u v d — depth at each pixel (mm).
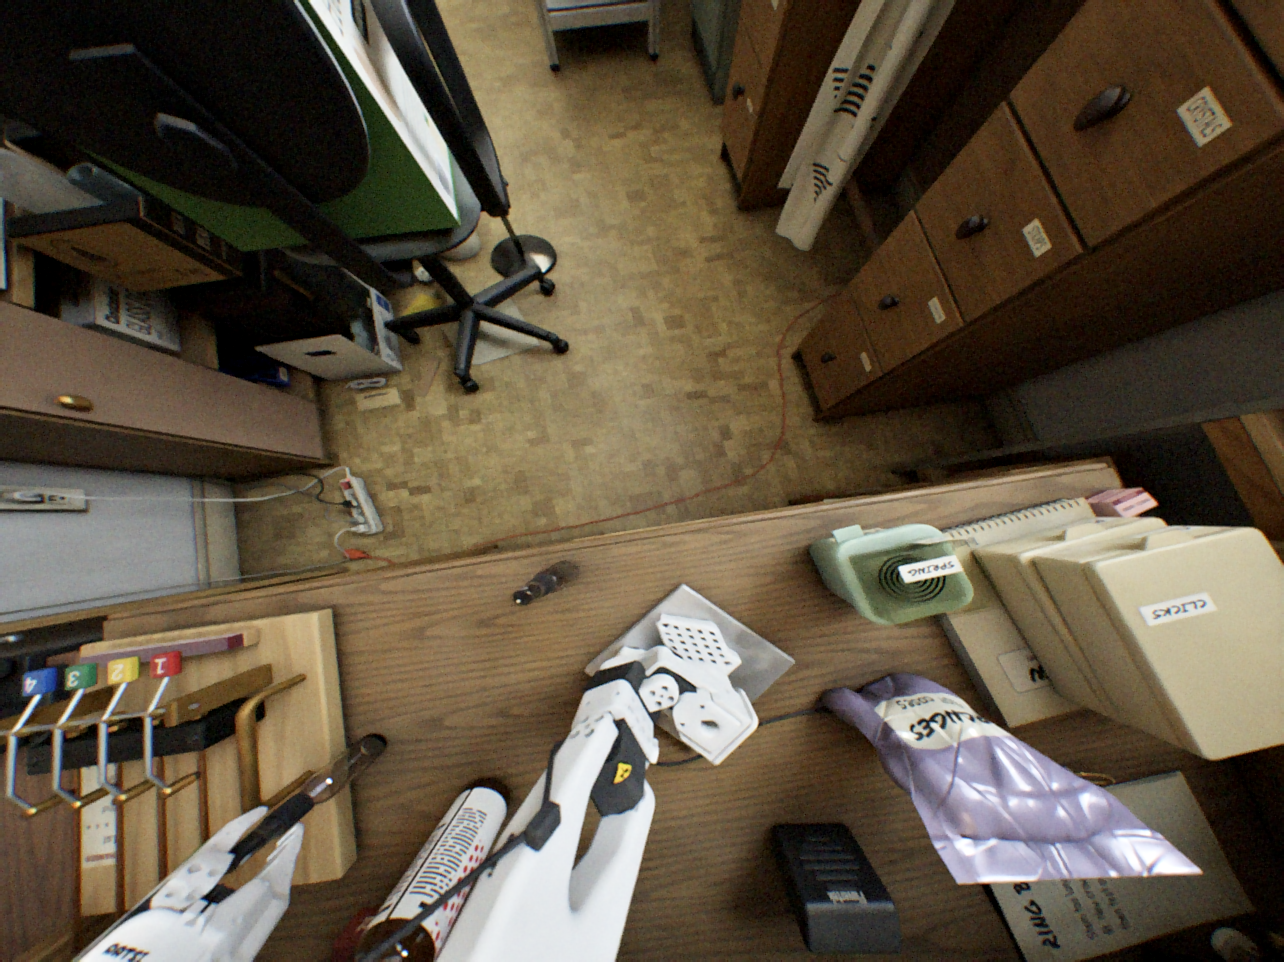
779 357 1034
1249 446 398
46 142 573
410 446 1010
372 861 259
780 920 250
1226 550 201
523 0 1257
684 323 1059
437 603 286
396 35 366
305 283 793
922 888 252
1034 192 385
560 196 1131
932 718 211
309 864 241
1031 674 260
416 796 265
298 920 254
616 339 1053
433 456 1005
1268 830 253
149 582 794
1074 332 582
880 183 1093
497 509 979
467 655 280
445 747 270
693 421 1012
